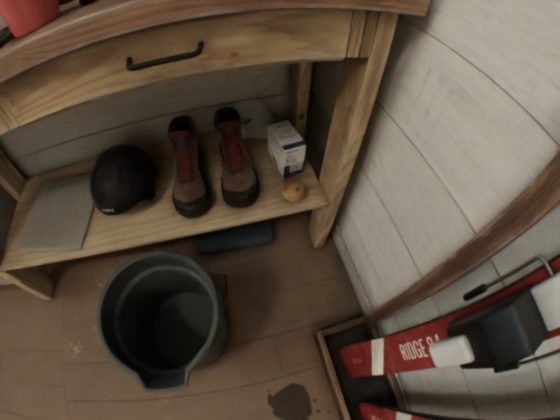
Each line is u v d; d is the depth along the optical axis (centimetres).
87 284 87.2
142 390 66.7
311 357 75.5
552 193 19.0
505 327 15.8
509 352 14.9
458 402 38.2
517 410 22.9
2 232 69.0
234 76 79.8
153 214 71.4
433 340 32.5
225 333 74.8
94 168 62.2
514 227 25.0
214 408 65.3
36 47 20.9
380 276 69.7
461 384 38.1
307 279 91.4
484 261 31.0
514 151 25.6
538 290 15.8
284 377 71.8
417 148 45.6
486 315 17.8
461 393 37.7
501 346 15.7
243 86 83.7
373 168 63.3
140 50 29.1
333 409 65.2
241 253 97.3
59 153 80.3
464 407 36.2
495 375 29.6
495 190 29.9
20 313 76.0
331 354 72.7
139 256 63.8
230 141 71.2
